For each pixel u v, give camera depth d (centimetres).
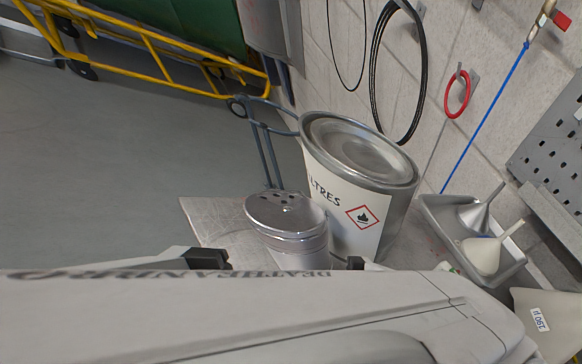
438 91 49.3
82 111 87.4
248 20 75.9
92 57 102.5
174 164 95.9
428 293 7.8
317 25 74.0
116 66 106.8
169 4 89.8
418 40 47.3
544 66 33.1
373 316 5.5
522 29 33.5
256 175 116.7
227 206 19.0
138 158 89.2
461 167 53.1
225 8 97.6
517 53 35.0
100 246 68.9
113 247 70.4
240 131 127.7
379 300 6.1
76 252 65.3
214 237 17.1
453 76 41.5
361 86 69.8
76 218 69.4
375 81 63.7
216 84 138.5
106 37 112.6
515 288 33.2
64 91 87.8
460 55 42.0
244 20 75.8
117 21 87.8
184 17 94.9
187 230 84.6
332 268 21.4
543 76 33.7
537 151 37.2
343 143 14.9
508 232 31.3
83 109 88.0
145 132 96.7
